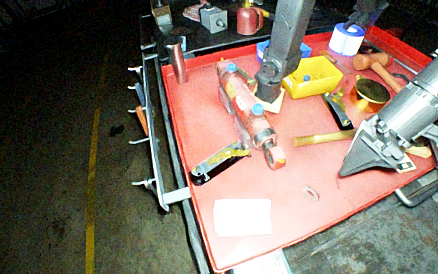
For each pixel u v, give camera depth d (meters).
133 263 1.125
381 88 0.454
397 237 0.406
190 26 0.819
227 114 0.497
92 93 2.226
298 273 0.342
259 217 0.323
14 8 4.701
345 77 0.551
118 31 3.309
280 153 0.328
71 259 1.147
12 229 1.285
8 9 4.248
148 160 1.588
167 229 1.249
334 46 0.629
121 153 1.652
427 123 0.191
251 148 0.428
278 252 0.305
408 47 0.586
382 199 0.467
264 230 0.308
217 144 0.447
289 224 0.329
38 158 1.701
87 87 2.319
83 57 2.859
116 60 2.636
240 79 0.449
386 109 0.223
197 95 0.548
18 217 1.344
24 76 2.788
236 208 0.335
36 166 1.644
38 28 4.356
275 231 0.325
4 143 1.879
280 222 0.333
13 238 1.242
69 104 2.155
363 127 0.283
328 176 0.374
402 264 0.370
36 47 3.511
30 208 1.388
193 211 0.560
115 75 2.397
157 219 1.294
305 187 0.342
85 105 2.104
